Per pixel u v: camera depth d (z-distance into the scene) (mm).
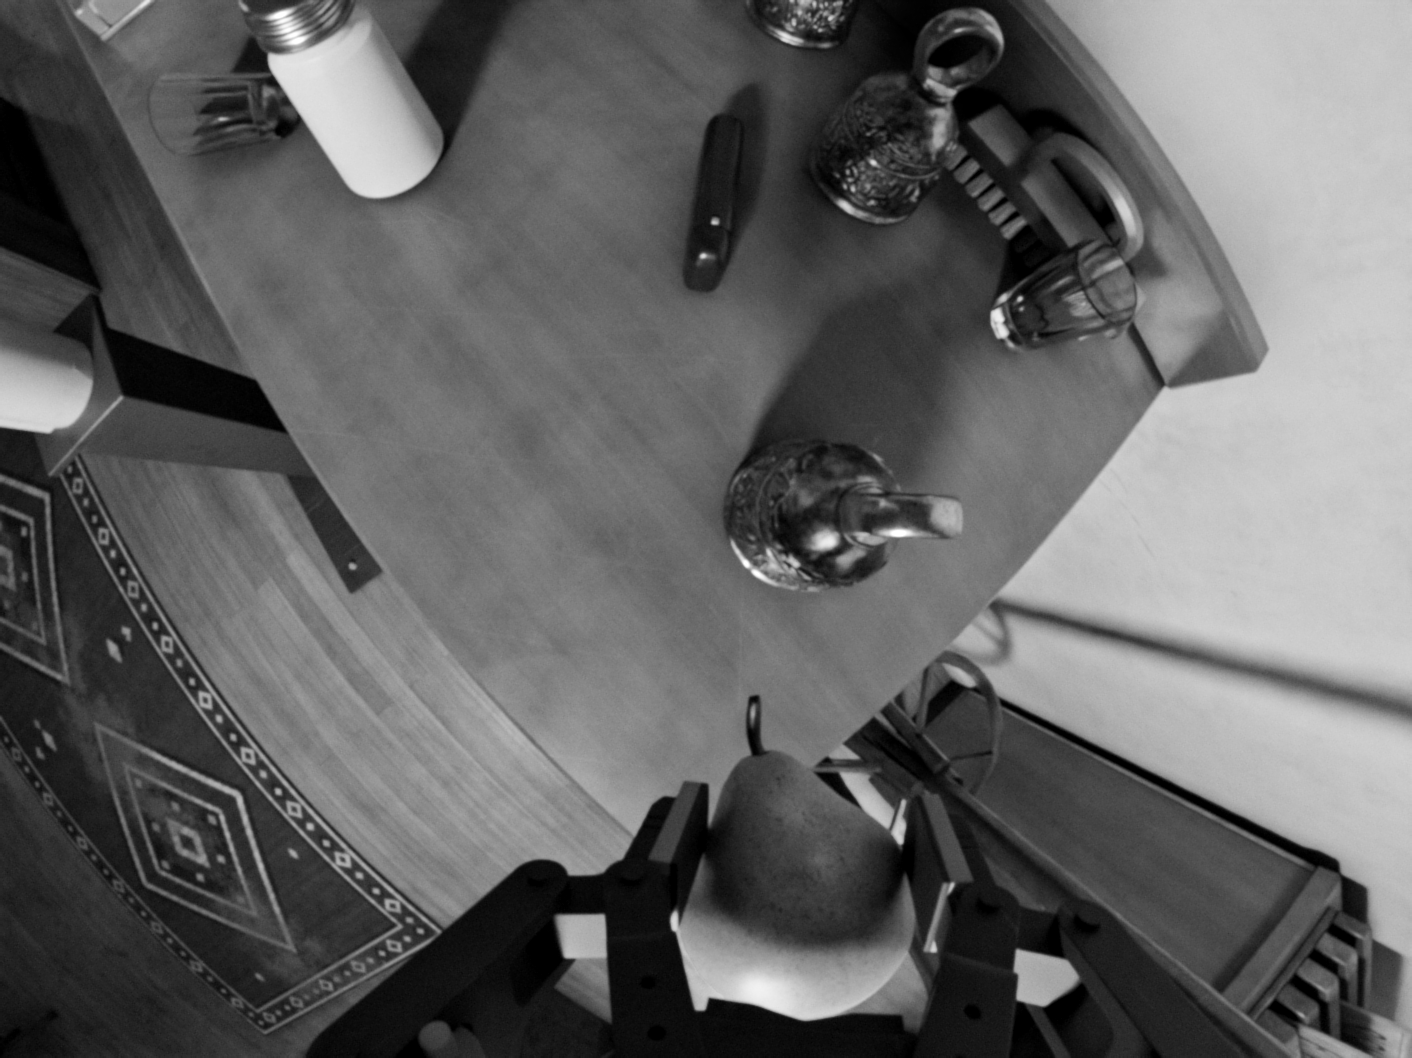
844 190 215
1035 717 912
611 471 220
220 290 191
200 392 443
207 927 973
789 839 111
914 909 95
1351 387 168
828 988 87
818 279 228
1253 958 302
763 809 120
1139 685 532
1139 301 216
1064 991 58
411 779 1055
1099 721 679
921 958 359
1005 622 794
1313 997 259
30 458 869
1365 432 171
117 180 871
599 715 223
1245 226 177
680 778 228
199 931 969
